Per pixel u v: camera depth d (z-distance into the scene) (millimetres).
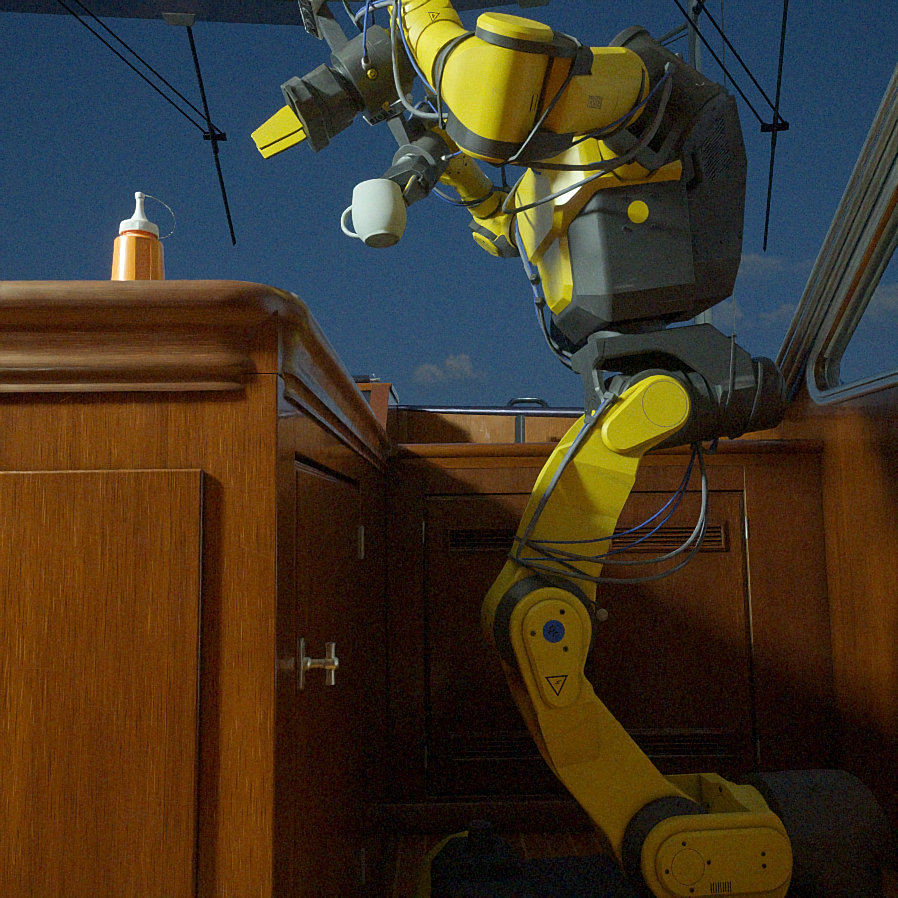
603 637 1964
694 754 1934
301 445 788
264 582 663
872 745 1793
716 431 1195
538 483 1229
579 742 1090
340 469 1092
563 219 1126
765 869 1072
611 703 1950
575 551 1128
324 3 1020
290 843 711
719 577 1981
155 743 644
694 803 1108
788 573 1985
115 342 672
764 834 1077
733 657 1964
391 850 1818
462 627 1961
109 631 651
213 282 670
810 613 1977
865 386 1792
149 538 659
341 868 1058
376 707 1633
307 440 824
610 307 1129
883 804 1755
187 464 671
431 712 1942
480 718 1942
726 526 1993
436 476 1994
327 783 938
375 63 989
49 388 670
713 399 1173
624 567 1980
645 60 934
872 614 1781
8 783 640
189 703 647
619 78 881
